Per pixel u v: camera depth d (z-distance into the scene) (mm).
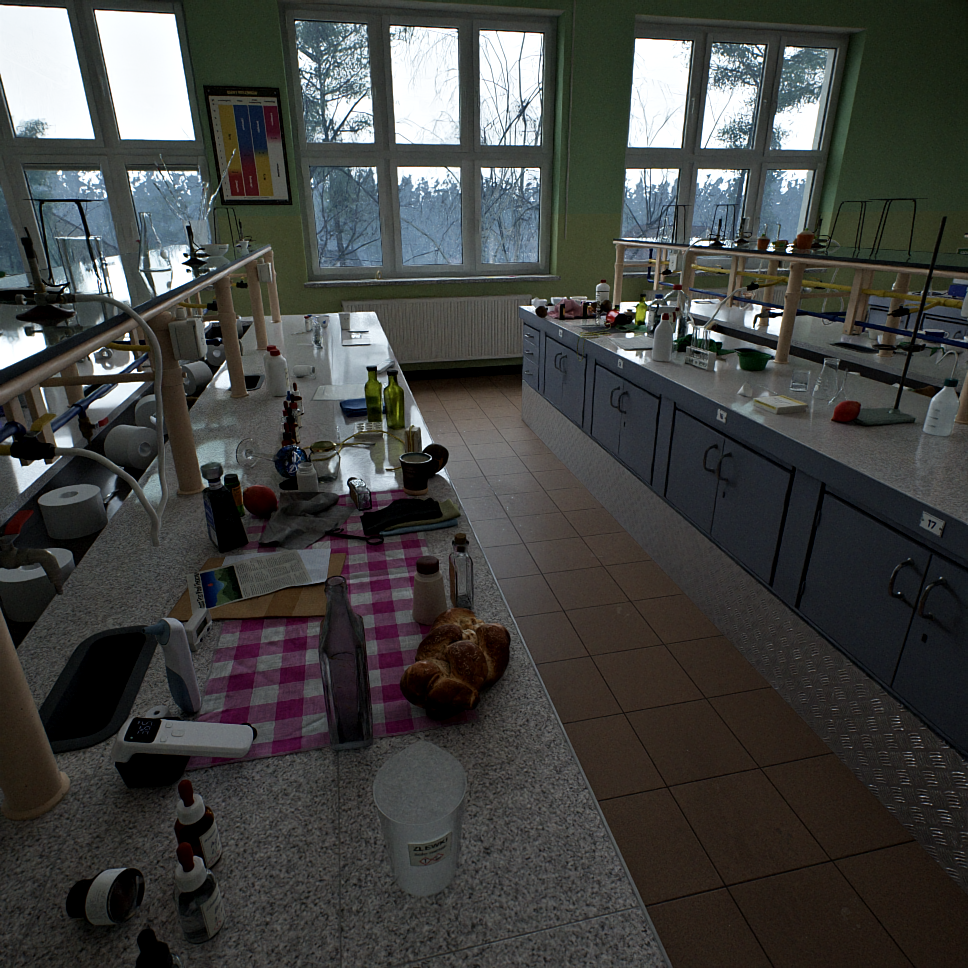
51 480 1765
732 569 2370
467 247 6118
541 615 2597
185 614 1100
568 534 3251
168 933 615
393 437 1979
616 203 6078
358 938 609
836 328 3770
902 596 1625
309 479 1516
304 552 1293
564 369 3983
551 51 5643
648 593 2742
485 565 1254
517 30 5531
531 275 6251
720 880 1562
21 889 656
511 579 2854
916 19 6044
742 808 1750
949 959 1394
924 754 1608
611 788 1814
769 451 2058
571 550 3096
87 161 5202
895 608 1655
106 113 5110
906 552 1605
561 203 5965
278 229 5523
